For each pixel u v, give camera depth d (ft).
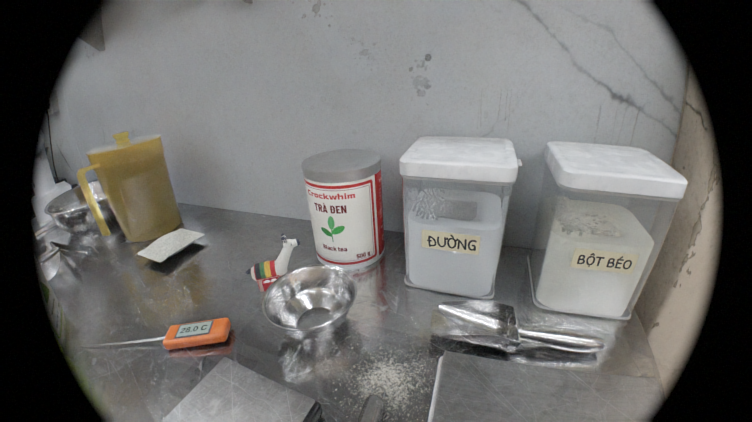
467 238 1.244
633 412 0.657
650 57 1.166
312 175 1.433
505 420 0.708
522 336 1.084
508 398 0.761
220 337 1.177
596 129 1.389
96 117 2.682
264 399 0.886
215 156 2.317
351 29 1.576
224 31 1.823
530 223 1.713
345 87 1.732
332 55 1.673
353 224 1.514
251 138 2.120
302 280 1.396
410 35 1.497
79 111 2.764
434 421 0.726
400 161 1.210
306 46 1.699
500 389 0.788
